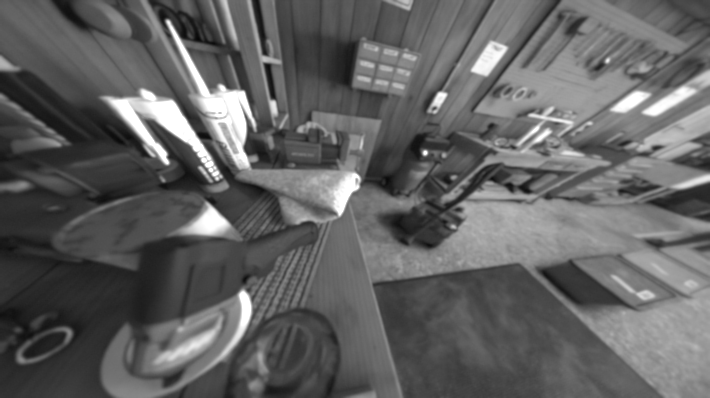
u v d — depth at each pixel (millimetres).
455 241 1493
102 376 135
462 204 2031
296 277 246
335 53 1033
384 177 2010
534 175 2355
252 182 375
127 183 199
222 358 170
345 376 175
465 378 769
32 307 179
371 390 160
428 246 1393
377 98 1296
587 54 1217
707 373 952
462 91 1340
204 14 807
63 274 207
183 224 165
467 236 1573
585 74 1340
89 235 148
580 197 2684
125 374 137
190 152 283
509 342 915
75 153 164
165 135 249
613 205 2783
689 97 1713
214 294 136
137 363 115
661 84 1539
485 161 1397
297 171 417
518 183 2224
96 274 212
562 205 2464
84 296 193
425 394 709
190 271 124
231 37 593
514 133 1801
